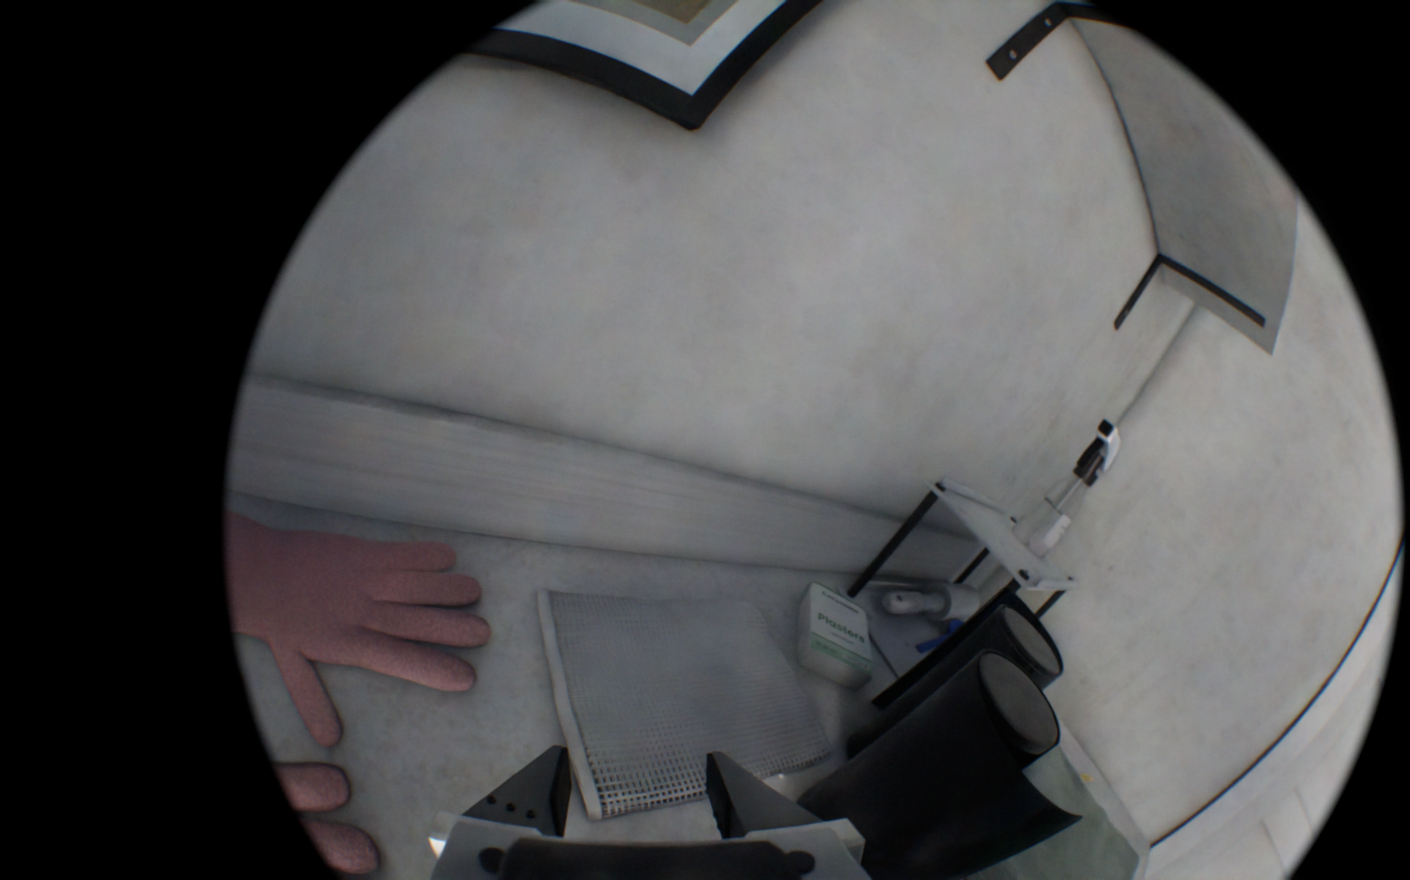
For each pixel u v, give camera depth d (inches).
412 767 5.15
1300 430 18.60
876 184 10.06
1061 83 8.40
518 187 6.06
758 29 5.01
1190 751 22.76
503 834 2.19
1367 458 12.68
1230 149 6.02
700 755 9.85
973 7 5.57
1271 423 20.80
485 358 8.35
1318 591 16.72
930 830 6.58
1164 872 21.76
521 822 3.01
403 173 3.92
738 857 1.98
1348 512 14.69
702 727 10.45
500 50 2.80
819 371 14.12
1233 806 17.88
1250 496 22.35
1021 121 9.58
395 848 3.62
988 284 14.65
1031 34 6.41
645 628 12.09
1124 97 8.44
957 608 23.28
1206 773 21.11
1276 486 20.54
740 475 15.59
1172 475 27.56
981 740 6.37
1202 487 25.58
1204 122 5.95
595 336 9.69
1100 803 18.04
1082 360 21.69
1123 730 27.46
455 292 6.82
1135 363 25.78
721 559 17.06
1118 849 14.37
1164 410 28.19
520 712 7.92
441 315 6.93
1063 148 10.87
